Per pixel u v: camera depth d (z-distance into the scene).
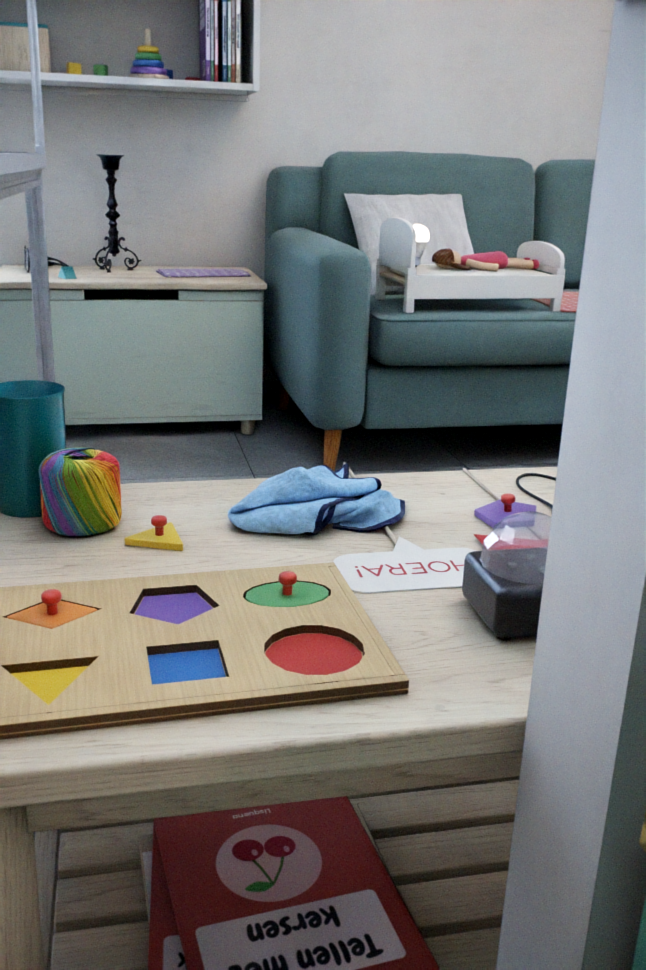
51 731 0.566
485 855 0.900
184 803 0.611
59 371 2.626
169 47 2.797
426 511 0.953
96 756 0.548
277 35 2.851
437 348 2.347
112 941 0.786
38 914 0.624
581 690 0.508
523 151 3.134
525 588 0.684
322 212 2.834
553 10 3.003
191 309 2.649
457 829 0.934
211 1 2.574
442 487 1.026
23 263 2.909
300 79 2.907
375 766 0.586
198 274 2.748
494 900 0.845
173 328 2.656
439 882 0.864
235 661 0.635
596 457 0.482
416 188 2.835
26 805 0.542
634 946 0.524
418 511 0.952
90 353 2.629
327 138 2.983
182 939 0.752
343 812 0.905
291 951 0.744
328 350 2.302
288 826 0.883
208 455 2.616
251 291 2.669
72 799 0.546
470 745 0.596
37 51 2.177
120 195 2.905
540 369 2.479
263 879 0.817
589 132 3.161
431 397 2.434
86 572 0.787
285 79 2.897
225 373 2.732
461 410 2.464
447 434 2.903
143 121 2.849
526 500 0.995
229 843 0.859
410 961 0.739
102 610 0.699
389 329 2.312
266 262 2.919
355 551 0.849
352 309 2.276
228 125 2.905
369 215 2.719
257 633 0.673
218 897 0.796
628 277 0.445
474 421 2.484
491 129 3.086
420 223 2.723
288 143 2.962
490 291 2.389
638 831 0.495
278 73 2.887
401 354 2.335
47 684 0.612
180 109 2.860
